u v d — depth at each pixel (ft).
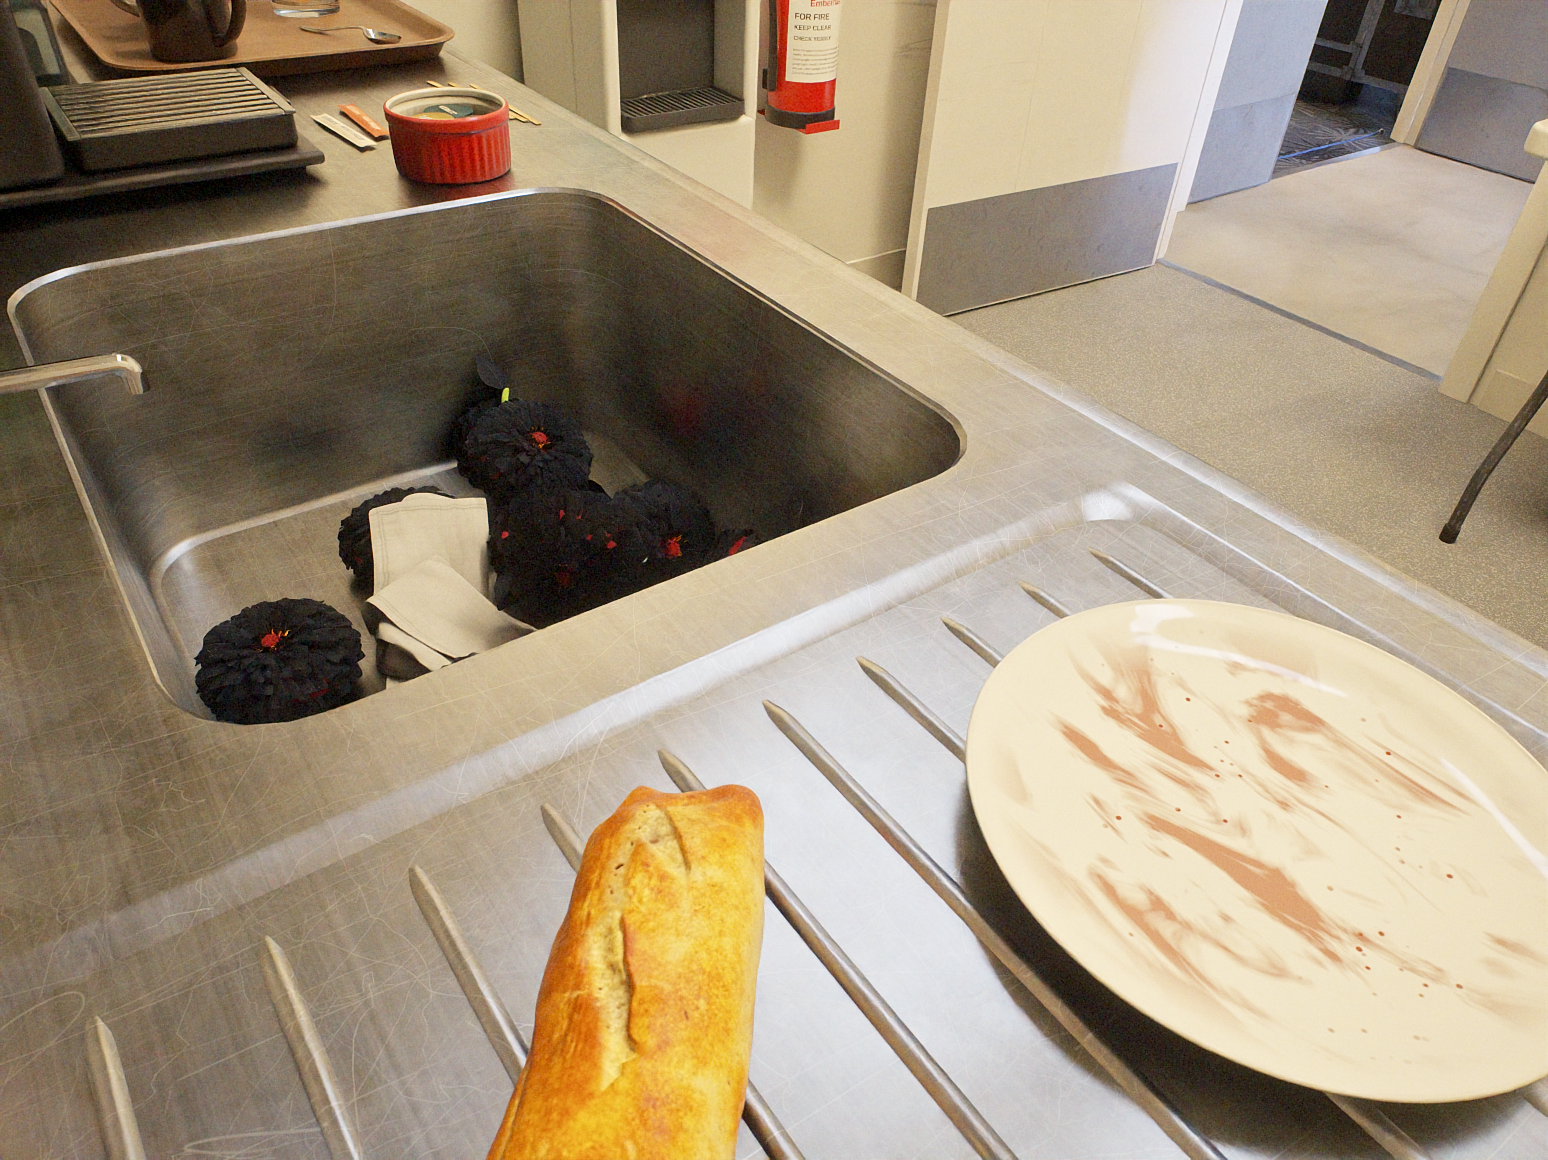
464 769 1.202
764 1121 0.926
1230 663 1.370
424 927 1.067
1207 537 1.625
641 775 1.232
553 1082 0.836
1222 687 1.346
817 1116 0.940
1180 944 1.054
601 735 1.273
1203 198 11.756
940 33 7.643
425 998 1.008
